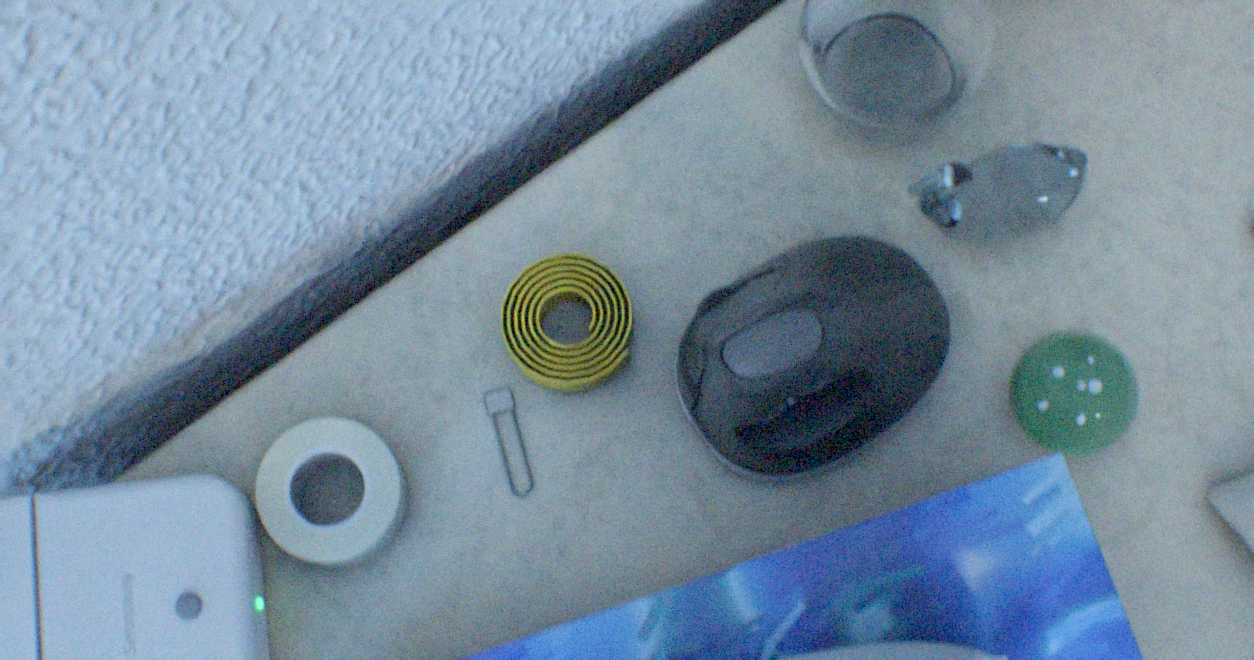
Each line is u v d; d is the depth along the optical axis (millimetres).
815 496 613
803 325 549
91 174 497
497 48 602
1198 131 638
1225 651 592
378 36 540
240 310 647
